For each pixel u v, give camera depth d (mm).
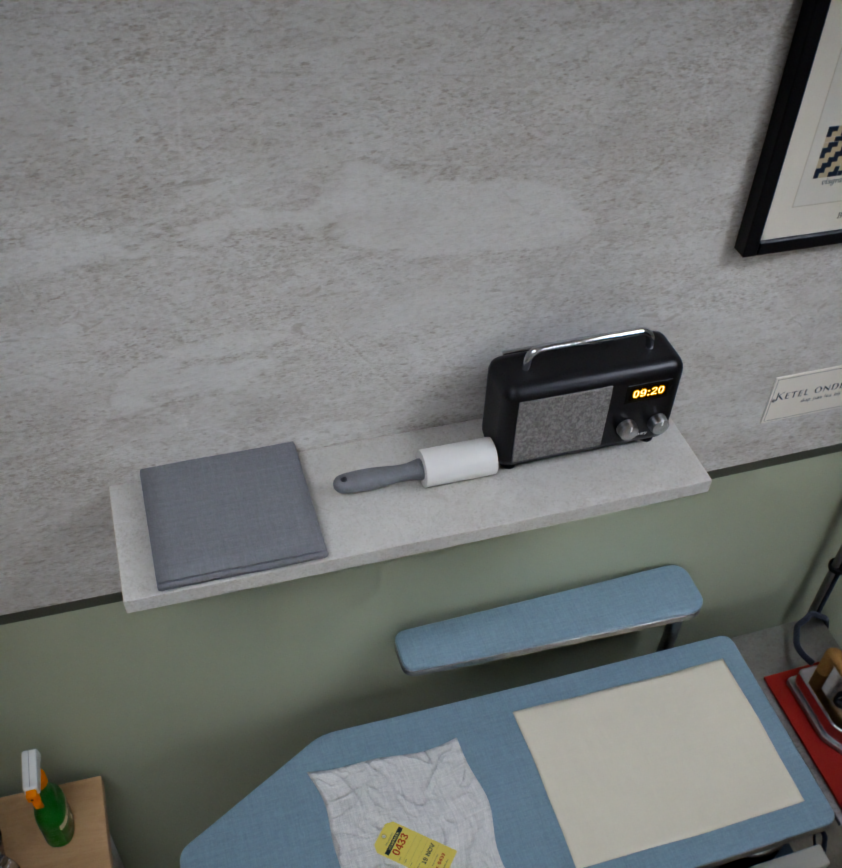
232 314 1257
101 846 1740
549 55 1135
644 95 1205
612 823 1692
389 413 1449
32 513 1387
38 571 1467
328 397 1395
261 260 1215
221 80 1050
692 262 1413
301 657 1797
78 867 1712
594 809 1710
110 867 1715
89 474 1368
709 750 1792
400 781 1738
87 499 1398
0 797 1796
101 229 1127
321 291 1271
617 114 1213
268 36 1032
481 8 1075
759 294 1495
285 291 1255
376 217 1219
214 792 2039
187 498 1351
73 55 989
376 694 1951
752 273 1461
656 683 1887
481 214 1259
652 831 1683
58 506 1392
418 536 1344
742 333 1543
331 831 1670
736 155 1306
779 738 1812
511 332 1408
